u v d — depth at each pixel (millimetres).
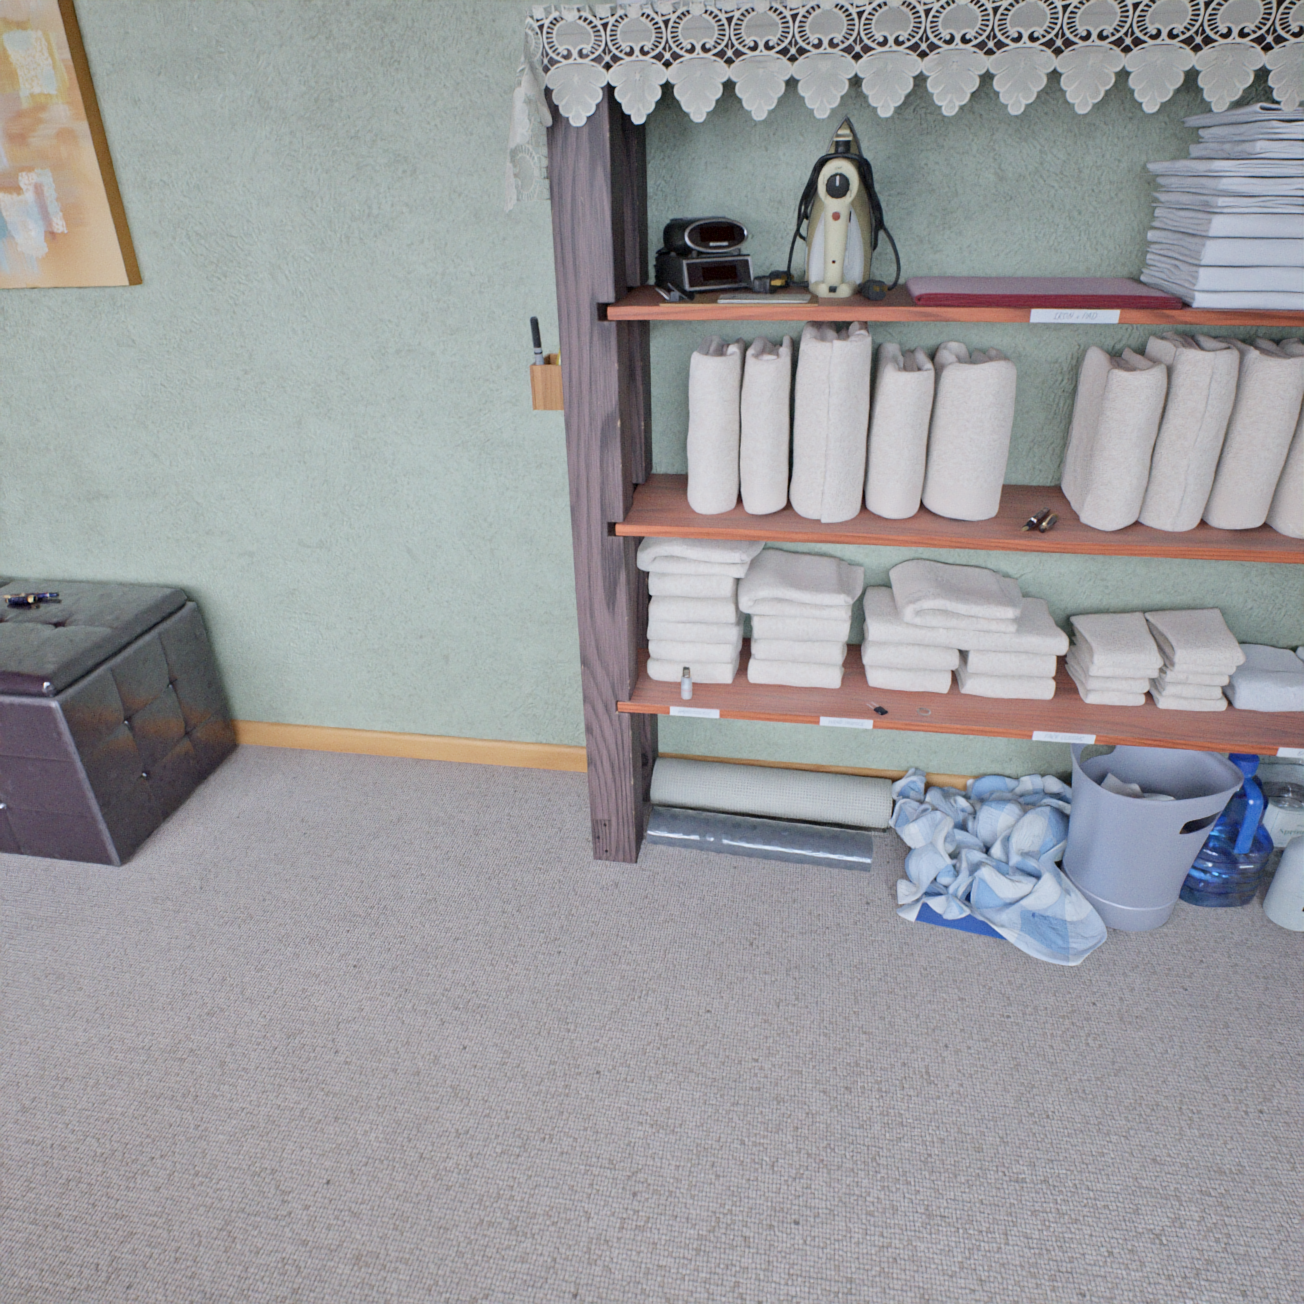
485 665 2025
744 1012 1493
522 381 1708
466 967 1591
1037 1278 1118
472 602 1954
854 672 1726
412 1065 1415
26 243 1696
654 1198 1222
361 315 1699
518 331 1666
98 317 1785
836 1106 1338
